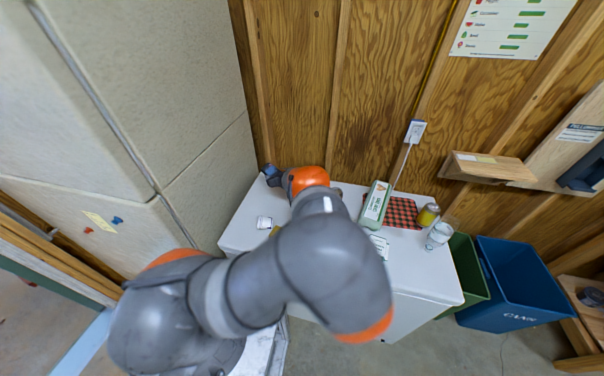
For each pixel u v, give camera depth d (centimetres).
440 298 76.1
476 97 96.4
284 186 73.4
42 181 66.9
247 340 71.5
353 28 90.3
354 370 124.6
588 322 121.2
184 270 41.3
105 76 45.3
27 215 100.0
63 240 115.1
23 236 93.7
